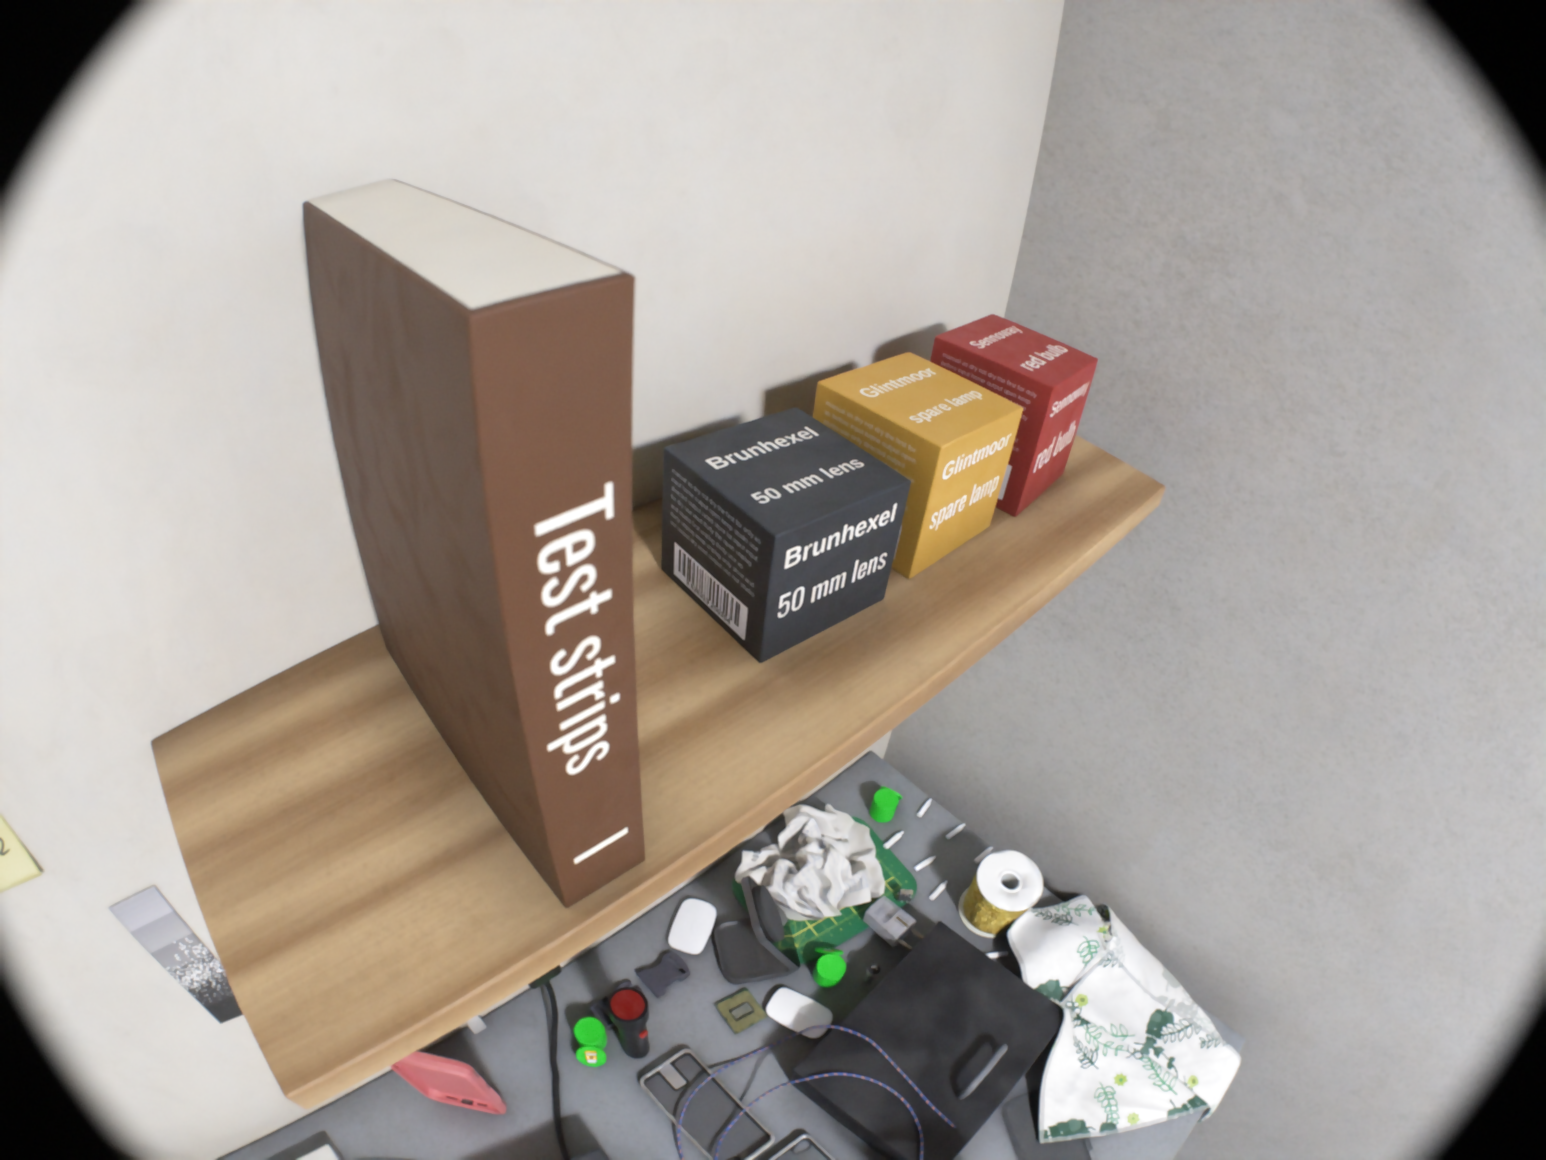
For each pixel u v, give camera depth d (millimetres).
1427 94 296
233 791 281
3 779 219
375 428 217
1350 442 467
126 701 271
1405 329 397
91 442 212
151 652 275
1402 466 438
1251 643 596
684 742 341
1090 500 534
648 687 363
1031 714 822
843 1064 627
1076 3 462
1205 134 449
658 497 480
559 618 193
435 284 145
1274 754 609
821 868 795
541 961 261
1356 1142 604
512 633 184
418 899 264
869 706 368
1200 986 760
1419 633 465
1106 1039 684
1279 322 476
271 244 236
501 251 163
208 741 298
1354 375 444
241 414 264
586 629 202
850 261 484
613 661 217
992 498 471
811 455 388
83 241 170
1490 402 360
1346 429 466
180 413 241
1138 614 677
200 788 278
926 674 388
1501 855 428
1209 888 712
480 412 146
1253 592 579
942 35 415
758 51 341
